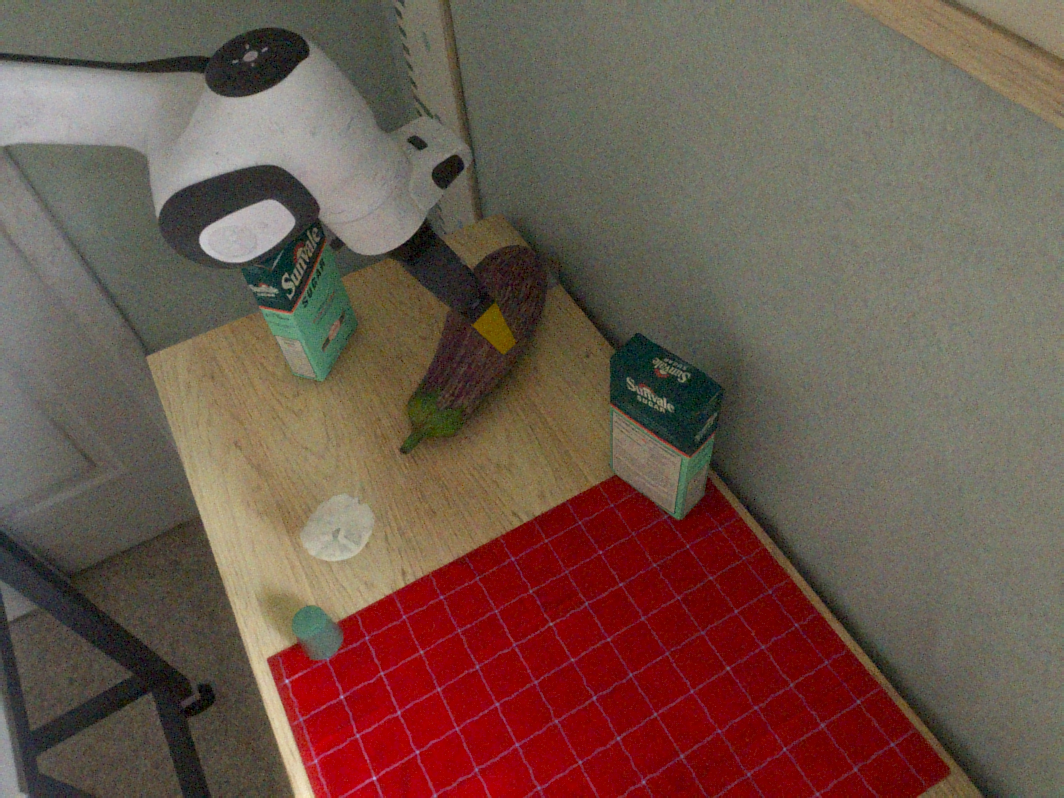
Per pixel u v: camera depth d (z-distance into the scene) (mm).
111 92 616
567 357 905
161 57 1091
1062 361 411
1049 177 375
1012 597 522
